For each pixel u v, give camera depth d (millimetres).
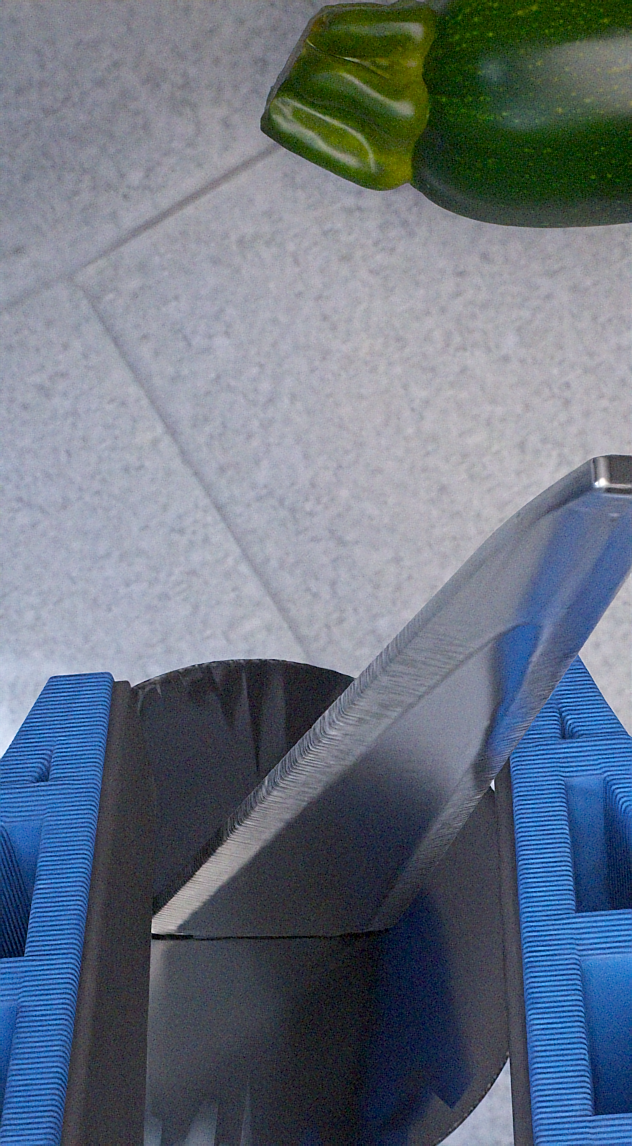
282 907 177
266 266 347
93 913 150
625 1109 153
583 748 155
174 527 359
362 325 350
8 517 358
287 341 351
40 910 149
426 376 352
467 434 354
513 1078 137
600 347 351
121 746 161
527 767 154
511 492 357
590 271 347
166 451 355
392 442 355
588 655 364
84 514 358
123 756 161
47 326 350
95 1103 142
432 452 355
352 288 348
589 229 346
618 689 366
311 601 362
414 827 157
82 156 343
